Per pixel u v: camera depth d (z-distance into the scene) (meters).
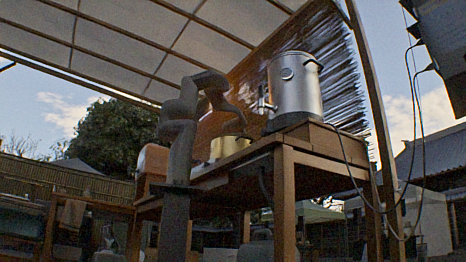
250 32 2.116
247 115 2.074
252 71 2.170
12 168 4.393
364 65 1.251
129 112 22.361
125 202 5.328
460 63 0.589
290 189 0.790
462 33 0.590
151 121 21.418
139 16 2.083
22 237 1.897
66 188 4.821
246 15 1.954
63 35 2.295
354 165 1.004
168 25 2.148
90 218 4.394
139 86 2.939
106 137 20.414
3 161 4.332
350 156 1.023
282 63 1.186
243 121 1.555
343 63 1.359
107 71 2.763
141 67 2.695
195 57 2.504
